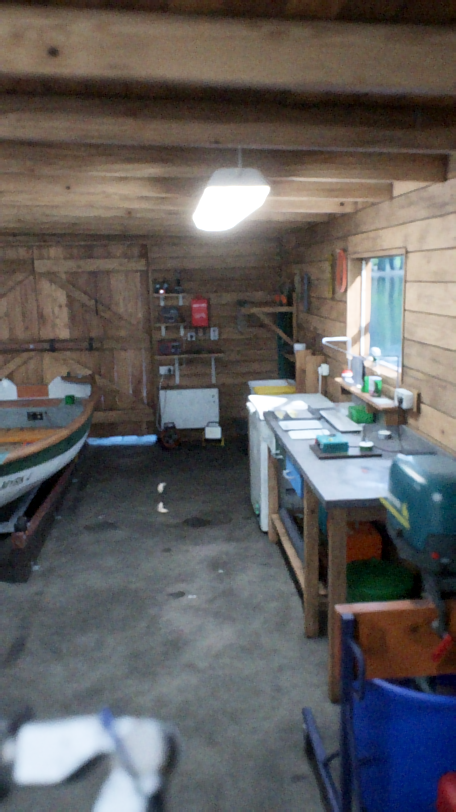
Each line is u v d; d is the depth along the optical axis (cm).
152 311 667.8
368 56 137.7
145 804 70.1
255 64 136.0
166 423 668.6
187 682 286.1
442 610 178.7
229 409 695.7
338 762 238.0
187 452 655.7
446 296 278.3
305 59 136.7
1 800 77.2
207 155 263.9
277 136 202.0
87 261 664.0
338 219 445.0
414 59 138.7
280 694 276.5
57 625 335.5
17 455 335.3
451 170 269.1
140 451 663.7
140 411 698.9
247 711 266.4
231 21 134.1
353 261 422.5
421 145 206.5
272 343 686.1
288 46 135.9
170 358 679.4
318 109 201.6
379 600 278.1
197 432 697.4
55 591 371.8
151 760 72.2
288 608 346.6
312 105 201.2
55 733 76.5
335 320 466.0
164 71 134.7
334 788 206.5
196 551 420.5
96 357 686.6
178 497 523.4
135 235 652.5
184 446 676.6
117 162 261.3
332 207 401.6
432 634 183.9
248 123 200.5
